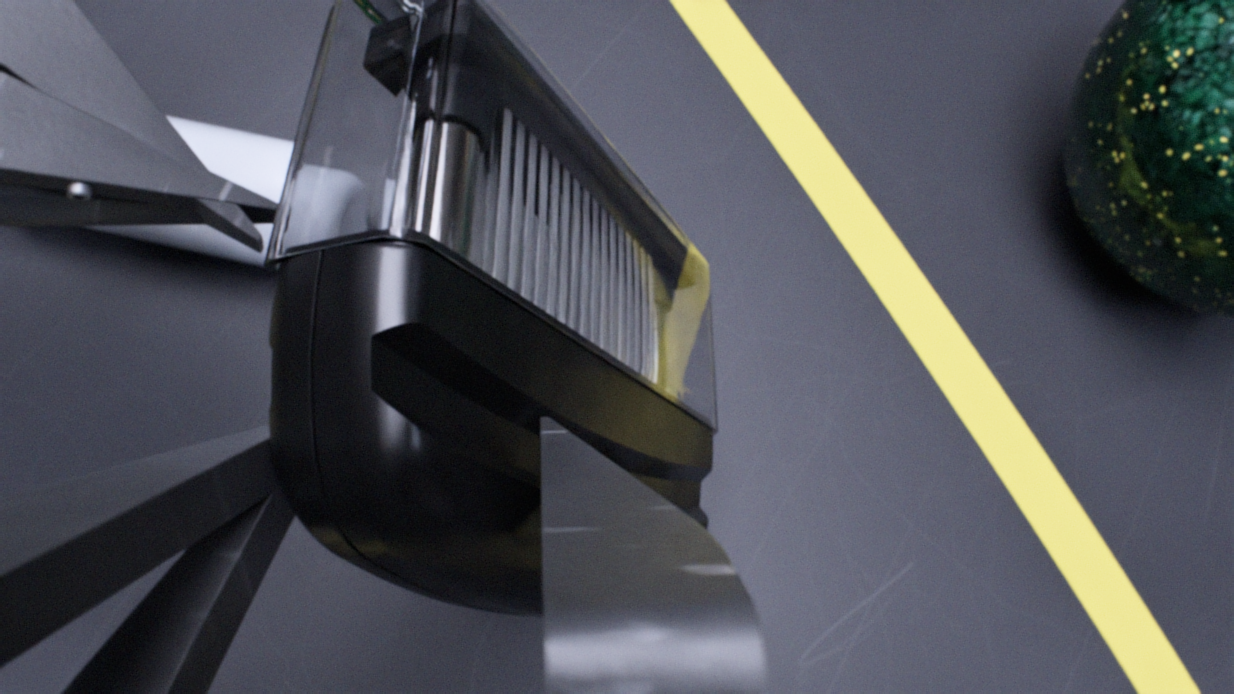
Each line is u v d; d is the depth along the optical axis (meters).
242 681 0.273
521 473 0.140
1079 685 0.302
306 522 0.117
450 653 0.284
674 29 0.382
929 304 0.348
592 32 0.377
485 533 0.124
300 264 0.119
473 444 0.132
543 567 0.080
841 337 0.339
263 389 0.307
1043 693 0.299
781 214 0.355
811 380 0.332
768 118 0.371
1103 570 0.318
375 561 0.119
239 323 0.315
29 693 0.263
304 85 0.352
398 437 0.110
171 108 0.342
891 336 0.342
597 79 0.368
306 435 0.113
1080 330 0.353
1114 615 0.312
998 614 0.308
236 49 0.355
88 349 0.305
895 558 0.311
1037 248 0.364
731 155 0.363
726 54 0.380
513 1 0.378
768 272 0.345
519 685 0.283
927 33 0.399
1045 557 0.317
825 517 0.314
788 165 0.364
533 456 0.149
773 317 0.339
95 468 0.291
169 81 0.346
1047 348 0.348
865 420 0.328
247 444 0.122
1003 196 0.371
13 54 0.131
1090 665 0.305
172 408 0.301
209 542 0.121
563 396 0.151
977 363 0.342
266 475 0.126
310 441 0.113
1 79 0.130
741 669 0.068
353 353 0.111
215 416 0.302
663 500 0.099
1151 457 0.336
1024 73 0.397
